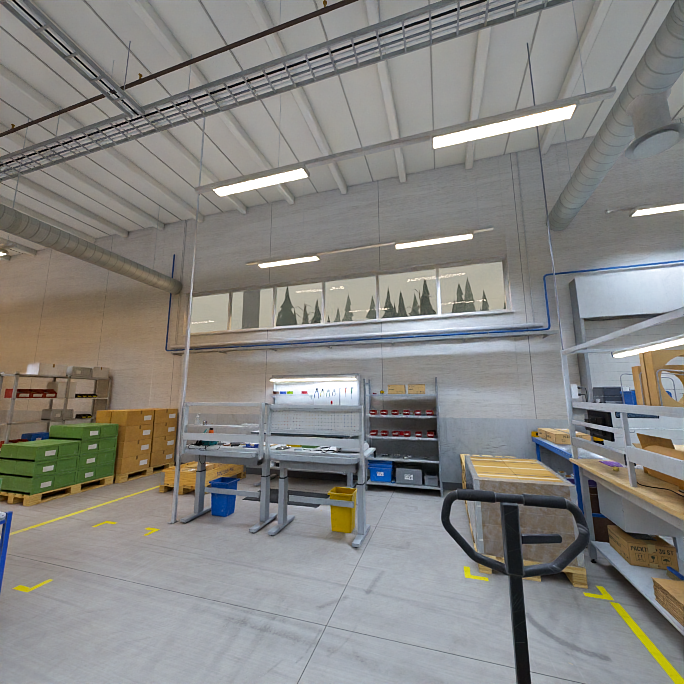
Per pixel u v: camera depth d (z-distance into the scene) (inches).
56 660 72.58
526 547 105.41
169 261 303.26
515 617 36.02
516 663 35.36
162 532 140.33
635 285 180.17
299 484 215.15
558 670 69.51
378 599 93.85
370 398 223.80
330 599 93.92
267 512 148.93
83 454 202.28
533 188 213.93
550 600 93.13
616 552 106.01
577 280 189.26
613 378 181.47
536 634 79.95
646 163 196.20
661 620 84.75
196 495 159.13
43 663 71.77
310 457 134.79
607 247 195.61
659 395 75.76
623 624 83.33
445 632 80.73
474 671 69.32
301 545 127.75
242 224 283.62
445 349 215.14
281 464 143.49
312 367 242.34
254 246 275.98
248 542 130.51
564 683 66.37
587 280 187.69
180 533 139.25
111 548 125.77
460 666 70.61
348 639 78.52
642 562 97.29
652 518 97.17
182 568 111.04
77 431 203.66
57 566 112.62
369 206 248.62
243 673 69.02
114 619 85.82
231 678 67.81
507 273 214.01
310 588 99.30
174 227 308.09
